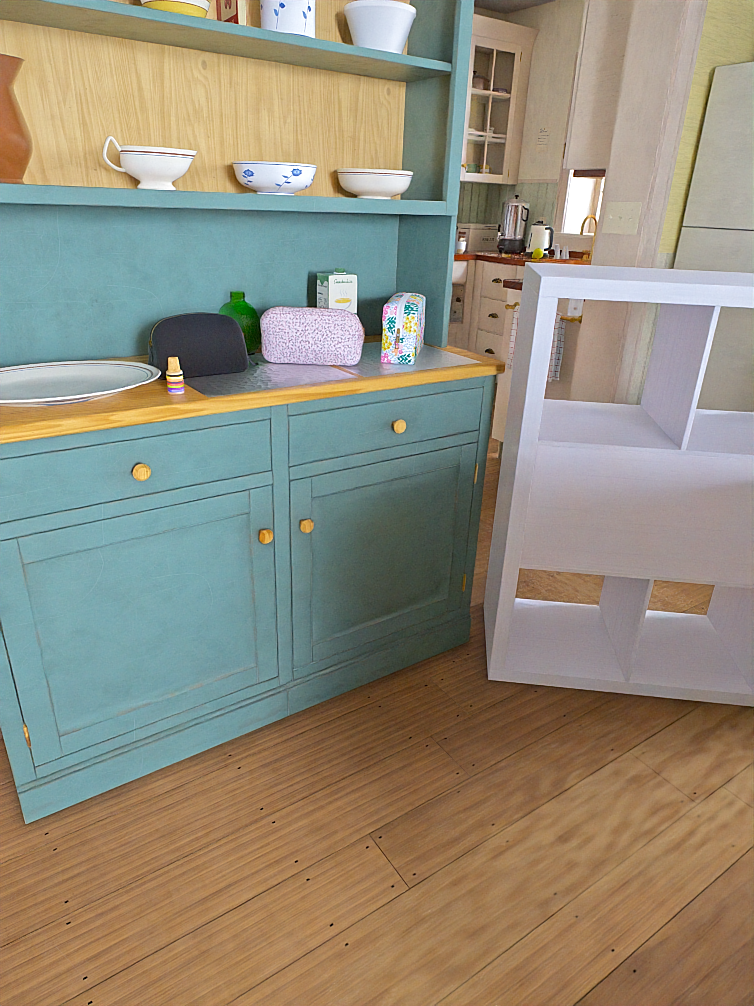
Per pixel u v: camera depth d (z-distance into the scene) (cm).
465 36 155.2
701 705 185.4
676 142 242.6
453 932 125.1
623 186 255.2
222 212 161.4
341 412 151.1
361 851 140.0
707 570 170.1
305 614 167.4
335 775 158.1
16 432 112.9
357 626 180.5
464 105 161.6
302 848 140.1
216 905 128.2
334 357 158.6
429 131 171.8
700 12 226.8
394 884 133.5
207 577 147.2
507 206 495.4
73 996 112.9
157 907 127.4
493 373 170.7
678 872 138.2
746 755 168.8
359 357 160.8
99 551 131.7
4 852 136.7
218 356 147.2
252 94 155.5
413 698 183.6
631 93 245.0
